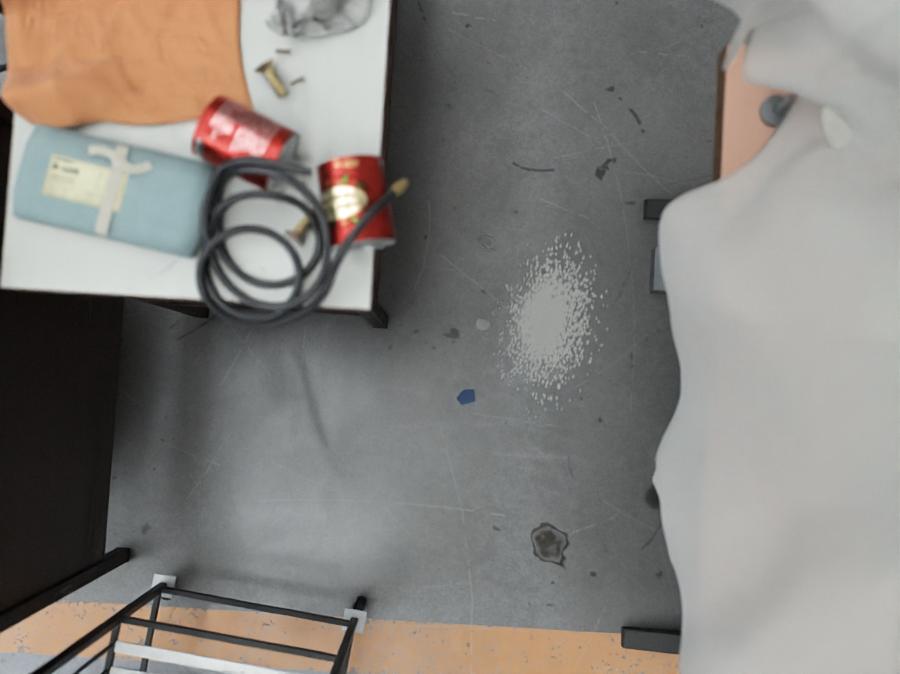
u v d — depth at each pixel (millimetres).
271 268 1270
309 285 1269
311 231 1272
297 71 1282
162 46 1280
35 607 1645
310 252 1271
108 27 1275
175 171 1252
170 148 1277
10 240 1271
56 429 1709
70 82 1237
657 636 2090
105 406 1954
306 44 1283
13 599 1574
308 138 1278
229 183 1275
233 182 1275
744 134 1421
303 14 1226
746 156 1419
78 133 1255
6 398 1503
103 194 1249
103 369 1929
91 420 1880
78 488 1833
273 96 1280
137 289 1268
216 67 1280
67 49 1272
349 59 1283
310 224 1259
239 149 1190
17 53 1275
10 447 1528
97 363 1894
